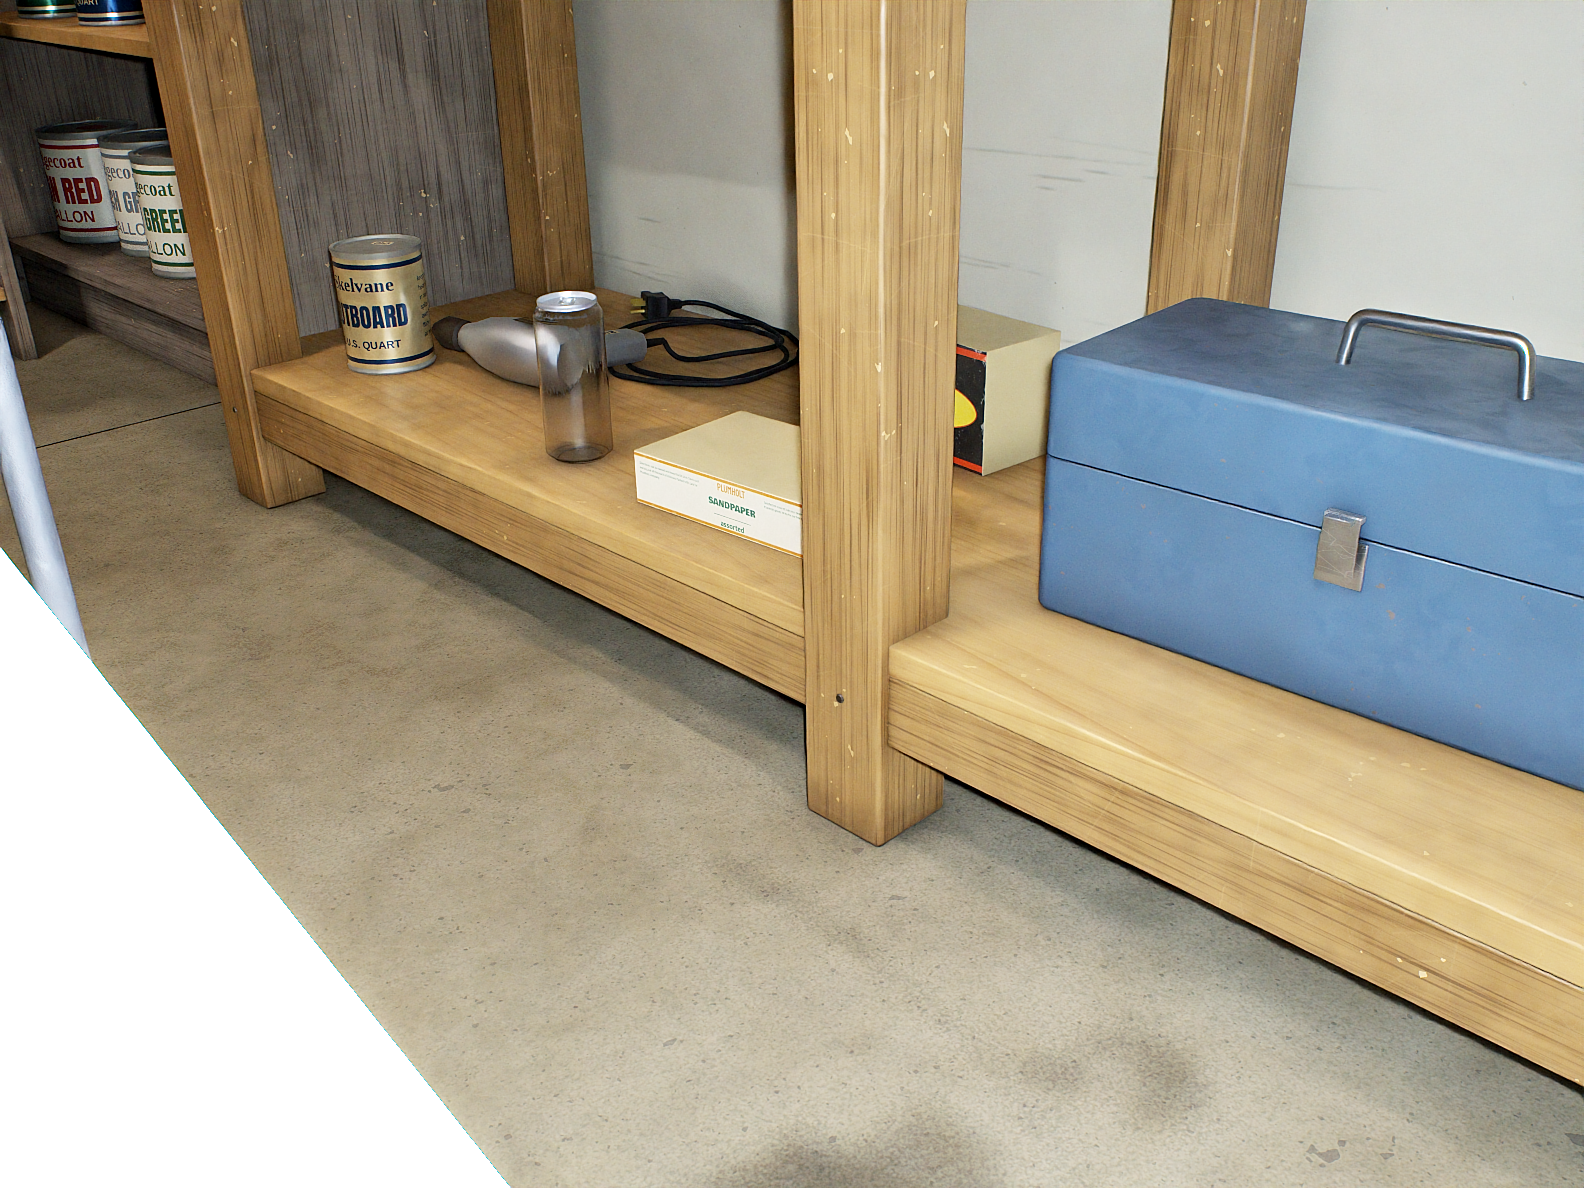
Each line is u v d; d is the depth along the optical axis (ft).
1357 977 3.289
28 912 0.250
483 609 5.052
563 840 3.821
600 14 6.281
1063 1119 2.931
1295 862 2.874
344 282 5.451
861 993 3.274
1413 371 3.228
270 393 5.601
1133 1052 3.094
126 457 6.487
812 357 3.344
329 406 5.274
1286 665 3.260
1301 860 2.862
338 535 5.656
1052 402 3.453
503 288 7.058
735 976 3.333
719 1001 3.260
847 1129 2.919
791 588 3.828
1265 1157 2.834
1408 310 4.196
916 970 3.339
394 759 4.192
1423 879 2.682
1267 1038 3.123
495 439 4.905
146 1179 0.198
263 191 5.495
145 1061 0.218
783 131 5.731
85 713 0.311
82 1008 0.228
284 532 5.693
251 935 0.244
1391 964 2.790
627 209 6.575
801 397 3.414
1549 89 3.752
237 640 4.879
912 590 3.525
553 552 4.493
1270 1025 3.158
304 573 5.347
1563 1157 2.820
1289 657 3.248
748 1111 2.966
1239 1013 3.193
